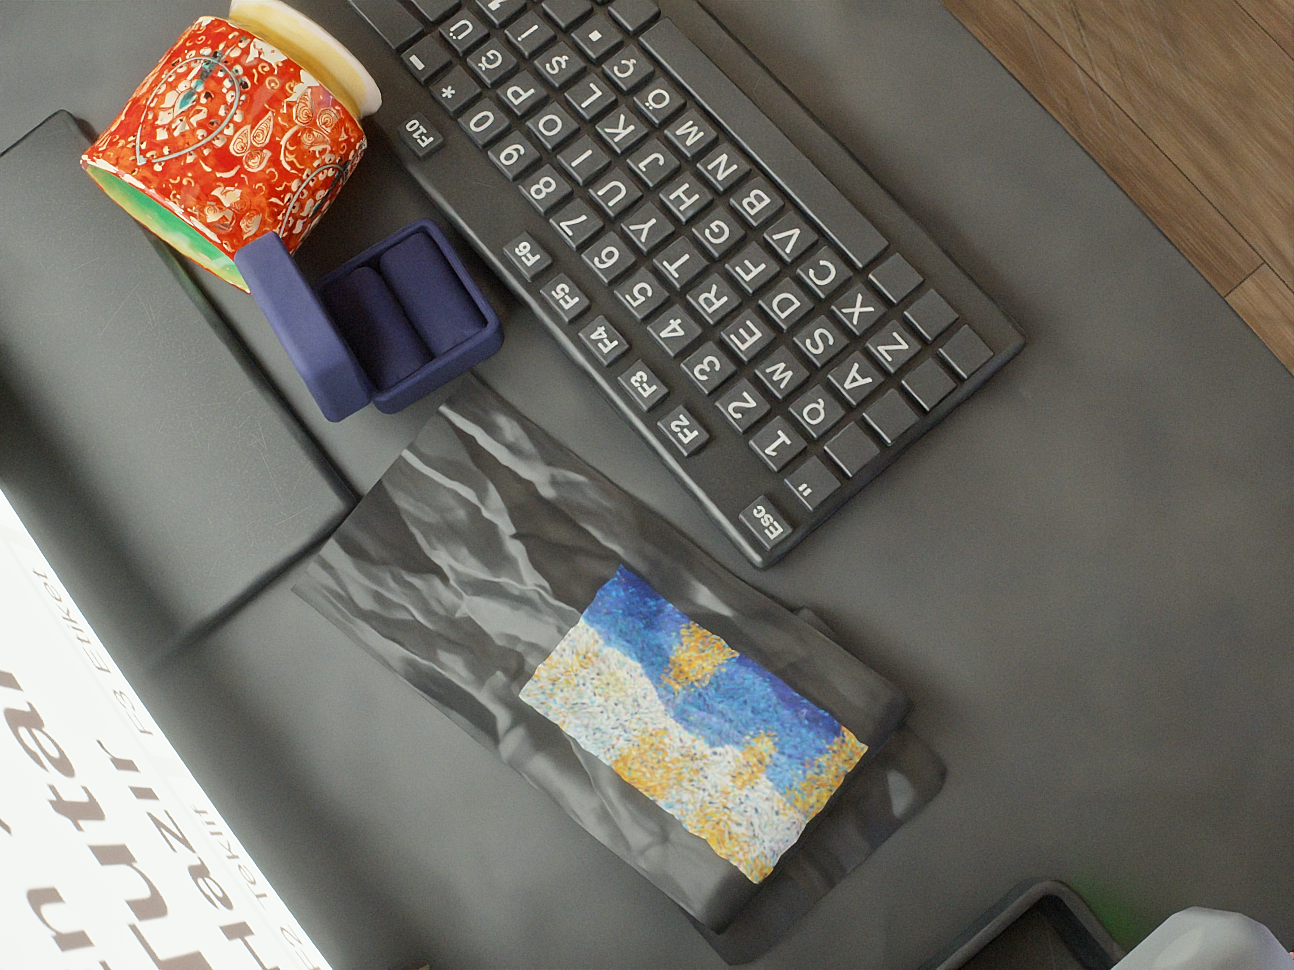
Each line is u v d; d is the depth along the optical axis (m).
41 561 0.418
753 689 0.494
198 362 0.533
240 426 0.527
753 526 0.506
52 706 0.339
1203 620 0.512
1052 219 0.550
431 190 0.545
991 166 0.555
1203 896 0.489
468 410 0.534
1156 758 0.501
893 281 0.526
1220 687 0.506
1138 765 0.501
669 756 0.492
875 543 0.522
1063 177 0.554
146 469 0.524
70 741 0.333
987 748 0.504
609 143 0.543
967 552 0.520
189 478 0.523
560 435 0.535
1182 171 1.519
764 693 0.492
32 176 0.554
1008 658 0.511
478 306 0.532
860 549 0.522
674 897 0.475
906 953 0.488
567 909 0.495
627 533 0.520
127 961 0.272
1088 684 0.508
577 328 0.530
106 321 0.539
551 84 0.552
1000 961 0.472
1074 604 0.515
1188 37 1.557
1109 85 1.545
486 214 0.541
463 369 0.536
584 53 0.556
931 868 0.495
